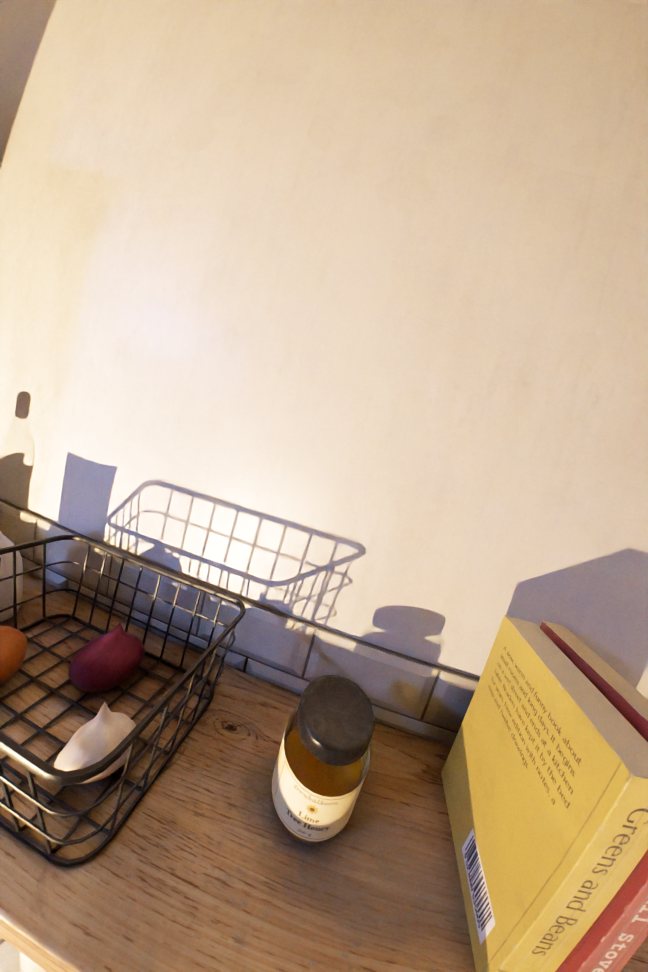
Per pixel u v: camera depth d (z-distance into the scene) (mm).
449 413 267
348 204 271
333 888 150
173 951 110
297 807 167
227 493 308
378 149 264
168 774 190
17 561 271
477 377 261
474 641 273
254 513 304
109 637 243
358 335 277
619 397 241
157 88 300
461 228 256
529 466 257
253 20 276
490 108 244
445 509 272
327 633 290
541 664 169
